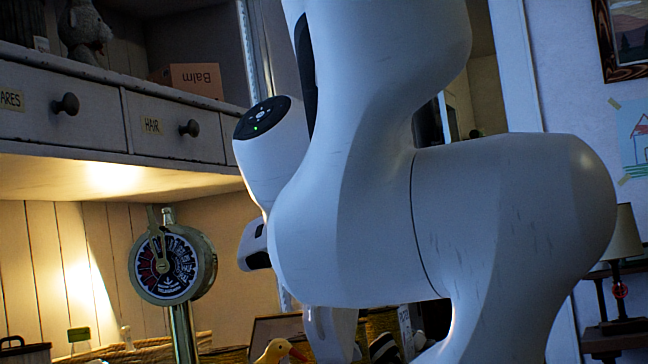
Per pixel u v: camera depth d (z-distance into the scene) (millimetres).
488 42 8252
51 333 1761
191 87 2118
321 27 713
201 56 2284
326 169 733
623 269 3534
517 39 3801
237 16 2263
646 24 3686
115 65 2159
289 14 924
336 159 725
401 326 1889
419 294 747
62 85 1329
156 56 2313
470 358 705
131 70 2229
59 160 1309
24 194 1656
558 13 3778
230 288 2253
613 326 3323
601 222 700
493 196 699
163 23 2310
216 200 2266
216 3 2263
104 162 1404
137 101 1535
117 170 1515
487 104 8857
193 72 2126
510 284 699
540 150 707
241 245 1167
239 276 2248
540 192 692
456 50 708
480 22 7427
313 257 749
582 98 3748
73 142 1333
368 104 704
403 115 729
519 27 3800
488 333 703
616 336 3281
